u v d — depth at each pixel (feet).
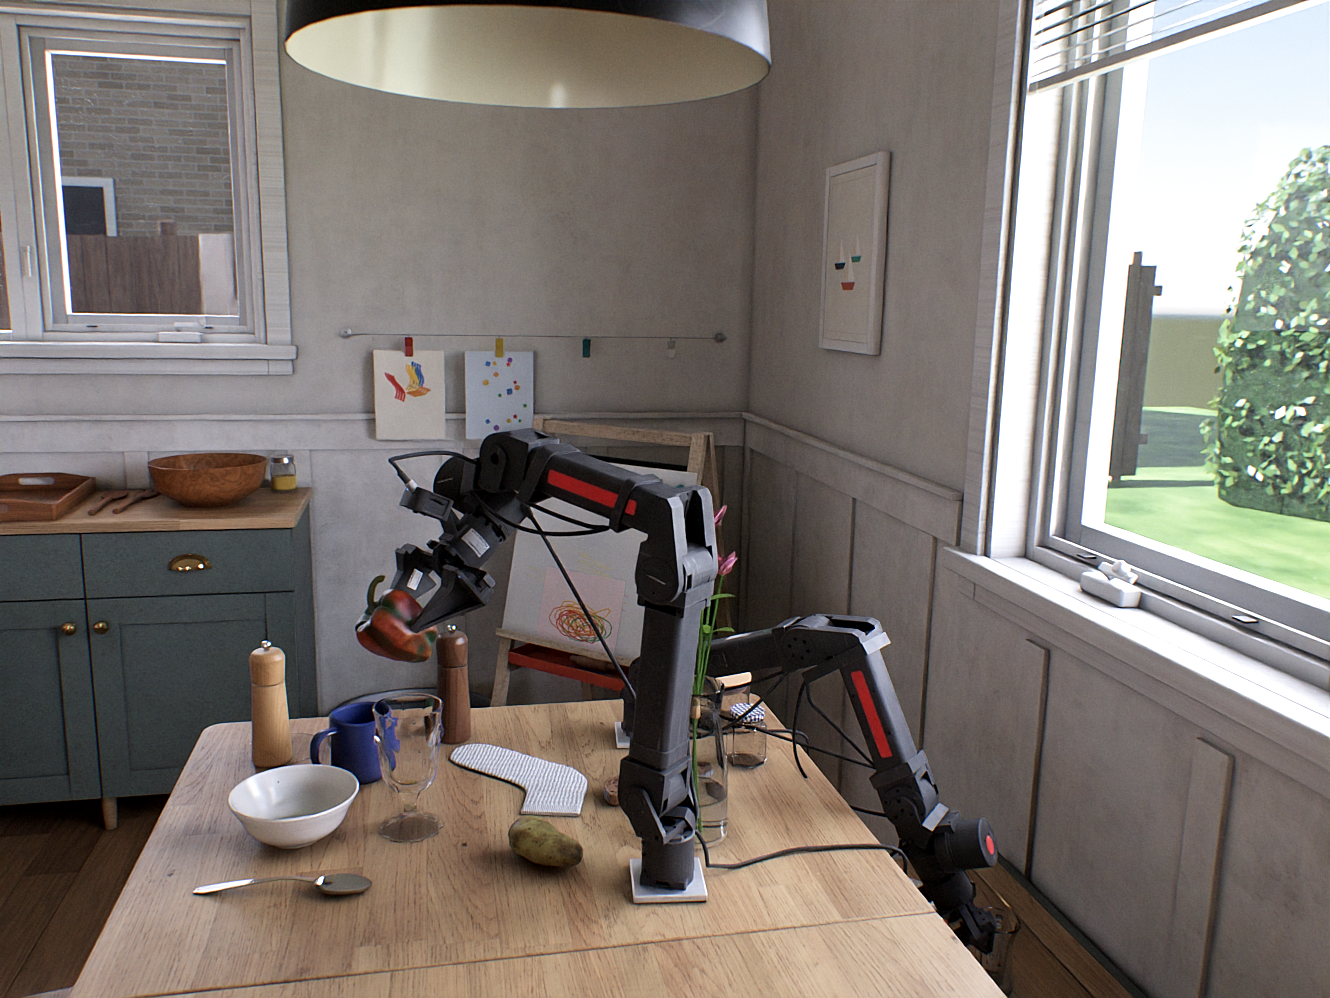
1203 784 4.667
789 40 9.807
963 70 6.672
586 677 9.308
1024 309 6.223
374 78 3.513
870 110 8.068
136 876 4.118
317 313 10.277
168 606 9.055
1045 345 6.262
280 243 10.042
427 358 10.368
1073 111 5.971
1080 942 5.450
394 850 4.346
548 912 3.930
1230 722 4.474
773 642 4.952
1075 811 5.662
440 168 10.264
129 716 9.181
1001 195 6.157
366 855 4.303
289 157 9.973
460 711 5.361
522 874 4.184
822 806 4.793
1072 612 5.402
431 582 4.325
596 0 2.507
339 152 10.054
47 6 9.351
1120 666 5.183
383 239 10.277
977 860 4.611
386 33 3.512
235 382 10.240
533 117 10.353
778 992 3.502
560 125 10.418
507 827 4.551
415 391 10.406
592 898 4.027
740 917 3.922
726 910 3.965
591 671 9.507
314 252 10.171
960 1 6.691
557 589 9.571
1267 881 4.361
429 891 4.053
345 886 4.059
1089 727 5.525
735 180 10.868
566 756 5.262
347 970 3.573
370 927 3.817
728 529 11.510
